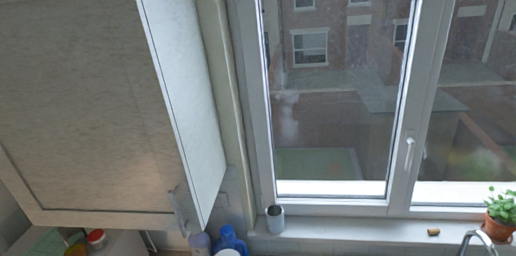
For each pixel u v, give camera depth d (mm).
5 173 823
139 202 824
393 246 1218
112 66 617
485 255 1176
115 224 876
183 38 735
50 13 575
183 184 755
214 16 844
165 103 637
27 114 713
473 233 966
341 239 1206
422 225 1223
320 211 1273
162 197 801
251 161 1210
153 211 836
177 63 697
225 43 901
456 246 1141
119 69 618
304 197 1292
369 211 1237
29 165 805
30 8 575
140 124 685
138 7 540
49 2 564
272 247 1321
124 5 540
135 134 702
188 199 781
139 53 585
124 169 766
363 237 1201
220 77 938
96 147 739
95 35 586
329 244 1262
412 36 891
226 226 1195
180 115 707
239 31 945
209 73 928
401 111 1012
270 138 1145
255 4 877
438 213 1222
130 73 611
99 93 655
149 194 802
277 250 1327
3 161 798
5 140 768
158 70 608
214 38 876
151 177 768
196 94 814
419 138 1057
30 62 638
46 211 888
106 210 860
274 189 1247
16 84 672
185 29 748
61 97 674
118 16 552
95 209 865
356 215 1288
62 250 1145
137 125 687
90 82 644
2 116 727
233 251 1111
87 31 584
